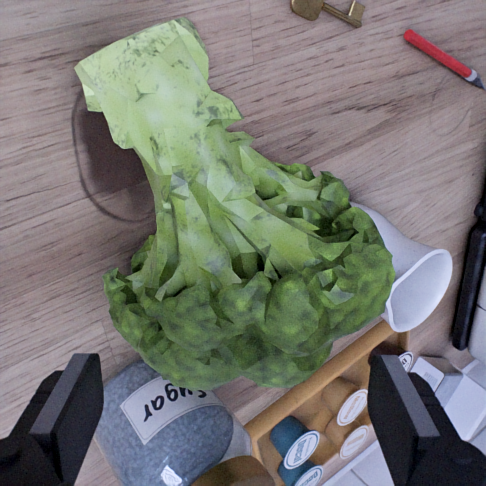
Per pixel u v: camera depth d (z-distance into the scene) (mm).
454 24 386
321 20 308
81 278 287
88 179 264
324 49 320
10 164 237
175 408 301
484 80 444
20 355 286
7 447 109
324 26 312
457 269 584
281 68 306
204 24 264
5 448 109
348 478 633
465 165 490
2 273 258
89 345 312
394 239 343
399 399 129
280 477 534
